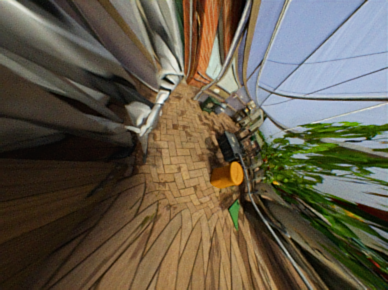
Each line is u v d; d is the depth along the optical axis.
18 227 0.288
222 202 1.030
